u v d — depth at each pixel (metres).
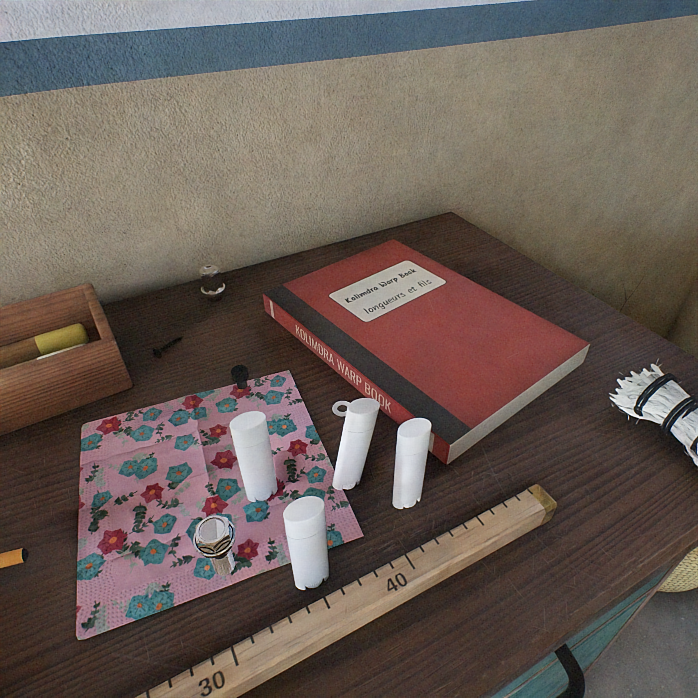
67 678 0.251
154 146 0.457
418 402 0.364
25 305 0.419
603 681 0.880
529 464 0.348
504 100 0.617
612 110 0.719
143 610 0.273
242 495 0.328
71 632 0.267
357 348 0.412
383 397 0.376
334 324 0.437
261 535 0.306
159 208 0.490
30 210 0.438
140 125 0.442
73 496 0.332
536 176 0.719
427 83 0.554
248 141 0.495
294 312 0.452
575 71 0.646
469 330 0.428
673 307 1.200
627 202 0.864
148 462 0.350
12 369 0.354
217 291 0.495
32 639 0.265
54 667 0.255
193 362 0.435
